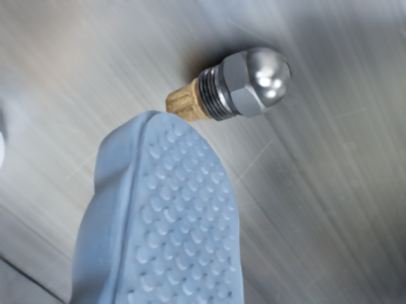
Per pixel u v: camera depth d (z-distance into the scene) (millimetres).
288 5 117
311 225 179
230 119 147
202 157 119
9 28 134
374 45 122
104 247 83
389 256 186
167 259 89
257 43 126
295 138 149
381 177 155
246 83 117
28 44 137
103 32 130
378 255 187
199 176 112
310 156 153
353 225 175
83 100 150
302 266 200
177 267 91
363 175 156
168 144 108
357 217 172
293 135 148
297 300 221
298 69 130
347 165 154
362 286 204
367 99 134
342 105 137
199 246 100
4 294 228
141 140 102
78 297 79
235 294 102
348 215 172
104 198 92
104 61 138
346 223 175
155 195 95
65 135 163
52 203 193
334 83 132
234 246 112
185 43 129
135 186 92
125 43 132
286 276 207
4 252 228
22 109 156
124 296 76
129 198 90
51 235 211
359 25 118
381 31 119
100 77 142
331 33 121
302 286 211
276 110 142
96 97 148
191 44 129
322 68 129
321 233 182
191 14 123
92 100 149
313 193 166
